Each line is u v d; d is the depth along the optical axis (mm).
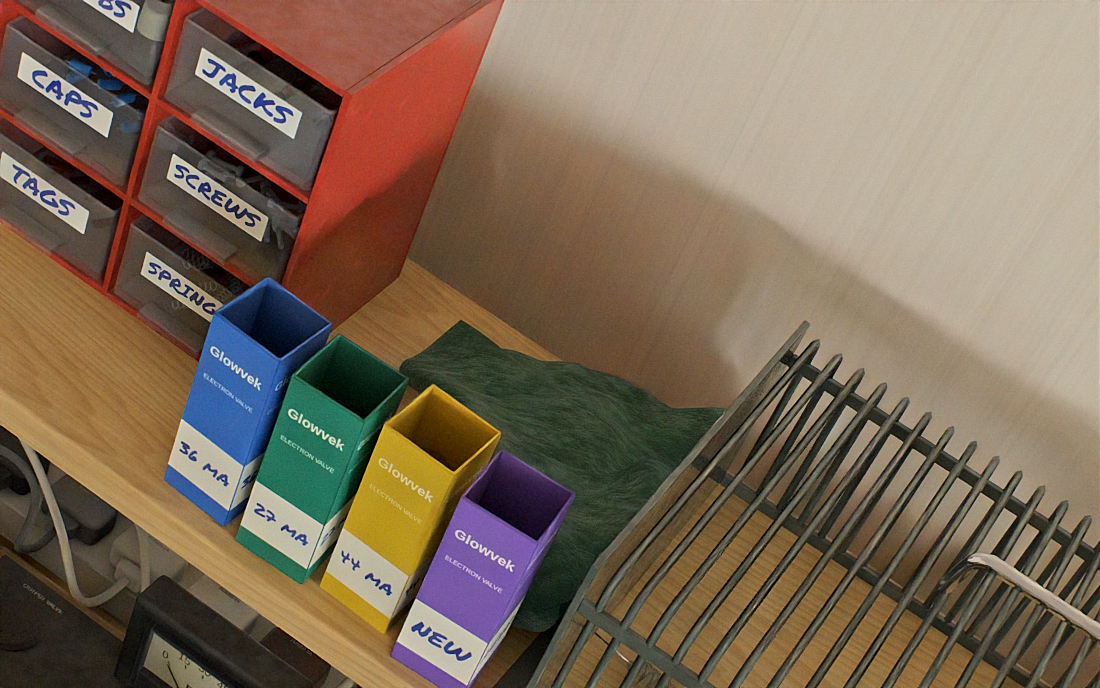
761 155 1133
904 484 1189
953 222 1093
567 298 1248
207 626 1271
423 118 1067
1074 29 1009
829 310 1158
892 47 1063
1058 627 973
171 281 1076
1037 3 1013
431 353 1149
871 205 1113
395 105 1018
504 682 1003
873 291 1138
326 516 976
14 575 1355
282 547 1002
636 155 1174
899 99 1075
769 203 1145
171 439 1051
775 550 1133
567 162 1201
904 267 1121
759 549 946
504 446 1069
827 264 1145
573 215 1216
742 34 1104
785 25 1088
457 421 968
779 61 1100
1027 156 1054
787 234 1149
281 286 981
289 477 975
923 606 1126
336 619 1001
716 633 1074
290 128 986
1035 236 1073
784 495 1138
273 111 986
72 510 1432
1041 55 1024
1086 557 1057
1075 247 1064
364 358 970
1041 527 1062
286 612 1004
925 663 1106
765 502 1146
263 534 1004
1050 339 1097
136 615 1279
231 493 1005
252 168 1112
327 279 1085
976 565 946
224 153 1113
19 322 1075
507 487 959
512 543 920
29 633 1321
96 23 1048
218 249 1057
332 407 939
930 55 1055
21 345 1064
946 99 1062
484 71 1200
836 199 1123
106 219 1136
